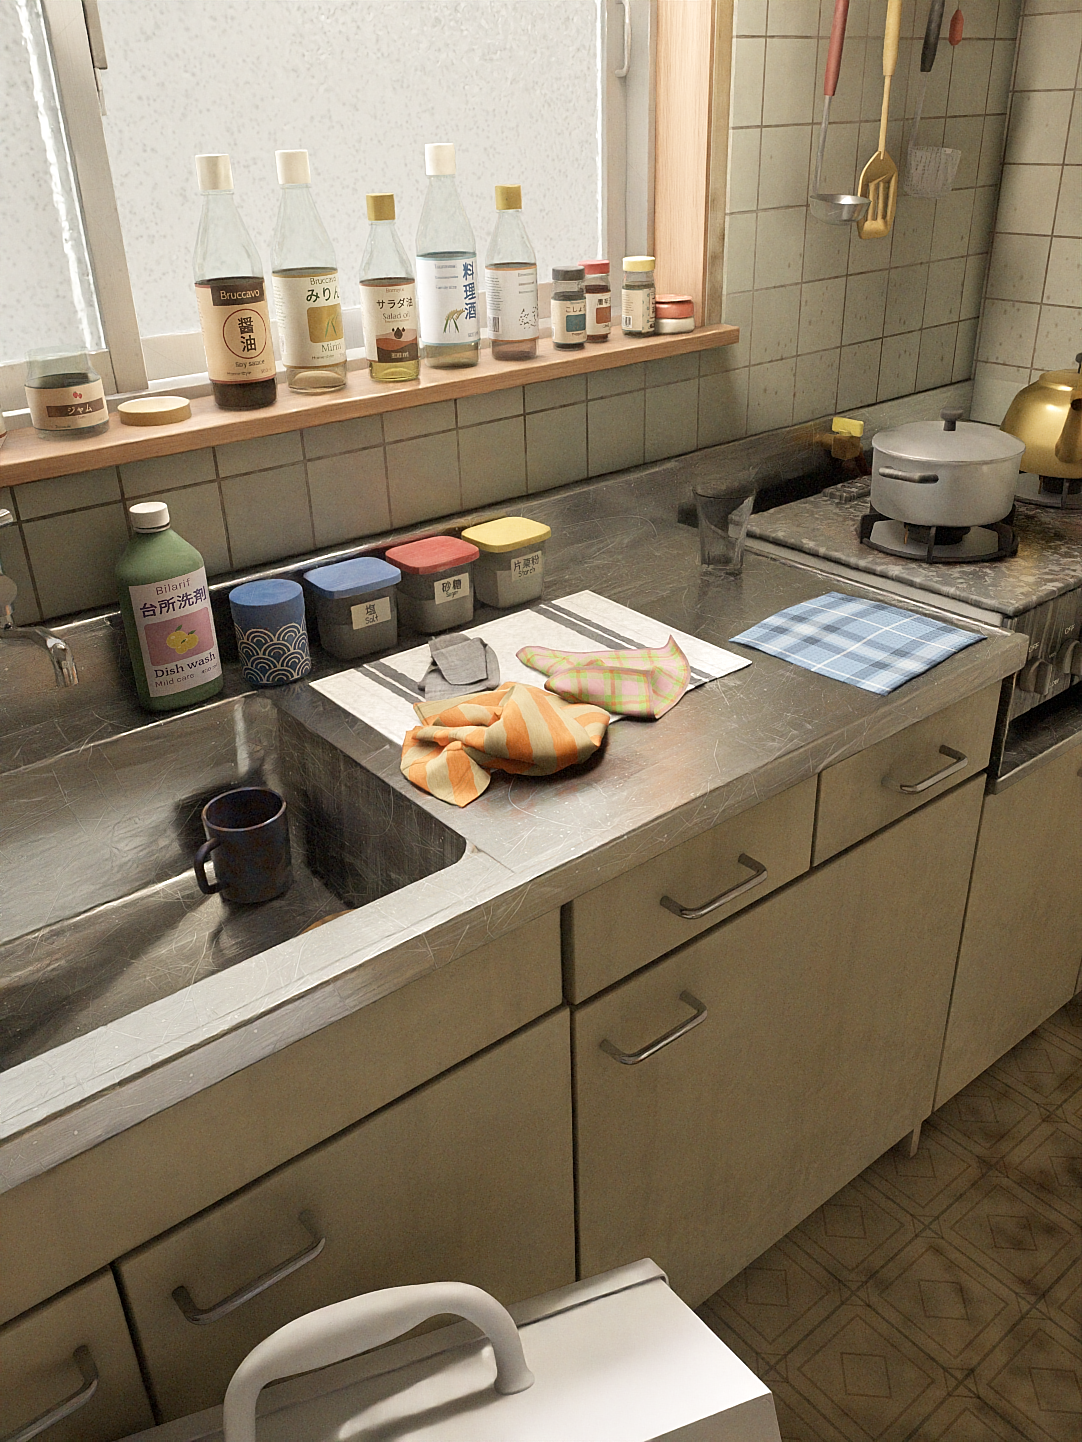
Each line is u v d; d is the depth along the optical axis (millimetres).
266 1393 845
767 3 1459
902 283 1809
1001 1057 1826
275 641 1208
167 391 1254
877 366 1839
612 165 1565
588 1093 1073
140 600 1123
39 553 1129
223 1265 855
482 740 1035
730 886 1105
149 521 1109
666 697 1173
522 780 1044
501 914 892
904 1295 1470
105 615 1166
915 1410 1341
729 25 1441
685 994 1111
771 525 1626
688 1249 1296
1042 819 1504
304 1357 751
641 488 1570
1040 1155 1657
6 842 1101
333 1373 854
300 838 1229
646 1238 1230
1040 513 1640
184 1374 868
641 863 981
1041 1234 1542
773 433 1727
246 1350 901
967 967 1513
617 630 1328
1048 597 1382
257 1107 827
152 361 1273
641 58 1505
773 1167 1359
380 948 834
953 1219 1567
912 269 1812
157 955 1109
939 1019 1513
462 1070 951
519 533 1380
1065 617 1436
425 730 1085
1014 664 1278
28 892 1128
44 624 1148
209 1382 887
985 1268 1500
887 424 1893
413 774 1042
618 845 953
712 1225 1313
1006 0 1738
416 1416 785
